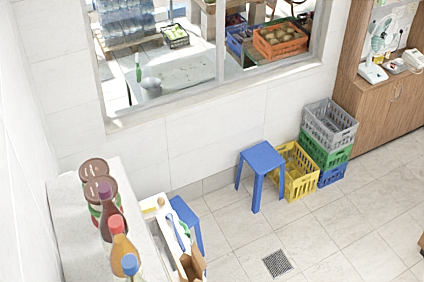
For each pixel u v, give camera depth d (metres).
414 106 3.810
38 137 1.427
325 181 3.668
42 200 0.984
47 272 0.720
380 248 3.159
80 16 2.125
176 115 2.860
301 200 3.512
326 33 3.146
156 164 3.039
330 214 3.404
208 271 3.005
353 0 3.033
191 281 1.951
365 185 3.645
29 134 1.122
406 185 3.649
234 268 3.027
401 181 3.684
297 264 3.056
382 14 3.314
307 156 3.545
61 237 1.016
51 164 1.744
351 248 3.160
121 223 0.744
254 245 3.176
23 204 0.677
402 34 3.634
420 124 4.097
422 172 3.771
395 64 3.504
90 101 2.453
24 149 0.908
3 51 1.003
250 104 3.170
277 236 3.243
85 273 0.945
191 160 3.201
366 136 3.665
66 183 1.149
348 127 3.451
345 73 3.356
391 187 3.630
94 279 0.934
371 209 3.445
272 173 3.632
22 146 0.886
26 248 0.585
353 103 3.365
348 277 2.976
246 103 3.142
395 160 3.885
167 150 3.014
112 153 2.770
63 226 1.041
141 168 2.986
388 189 3.612
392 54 3.636
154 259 0.978
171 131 2.923
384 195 3.560
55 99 2.327
